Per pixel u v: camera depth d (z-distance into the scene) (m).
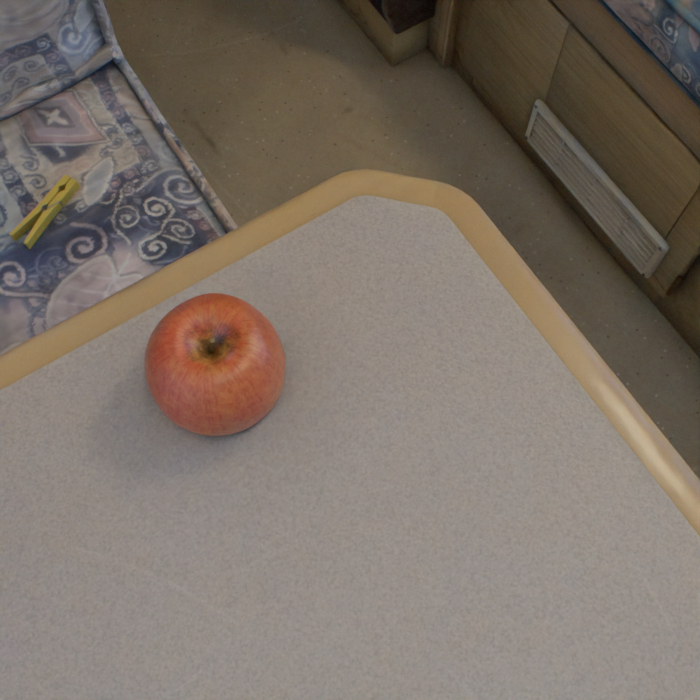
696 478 0.428
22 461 0.420
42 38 0.760
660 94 0.977
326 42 1.409
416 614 0.397
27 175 0.788
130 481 0.417
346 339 0.447
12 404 0.431
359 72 1.388
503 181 1.316
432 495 0.418
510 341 0.449
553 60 1.121
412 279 0.461
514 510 0.416
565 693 0.385
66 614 0.394
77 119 0.810
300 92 1.371
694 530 0.414
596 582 0.404
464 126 1.352
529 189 1.311
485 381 0.440
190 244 0.772
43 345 0.445
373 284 0.460
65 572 0.401
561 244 1.276
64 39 0.776
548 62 1.133
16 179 0.786
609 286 1.252
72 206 0.778
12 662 0.386
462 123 1.354
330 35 1.415
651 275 1.174
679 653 0.392
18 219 0.772
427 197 0.483
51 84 0.805
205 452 0.423
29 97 0.801
